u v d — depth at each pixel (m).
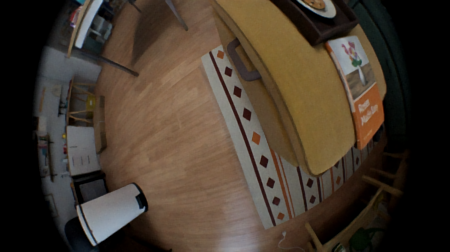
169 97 0.721
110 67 1.134
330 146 0.134
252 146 0.575
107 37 1.359
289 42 0.156
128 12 1.232
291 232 0.480
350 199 0.359
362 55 0.091
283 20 0.158
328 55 0.133
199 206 0.641
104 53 1.414
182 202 0.673
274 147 0.394
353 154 0.391
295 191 0.500
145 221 0.797
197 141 0.656
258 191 0.555
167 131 0.714
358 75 0.100
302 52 0.149
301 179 0.497
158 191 0.732
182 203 0.673
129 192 0.681
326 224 0.404
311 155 0.149
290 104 0.161
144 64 0.828
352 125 0.119
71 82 0.674
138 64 0.859
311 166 0.151
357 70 0.101
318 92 0.144
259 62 0.189
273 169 0.542
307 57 0.147
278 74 0.170
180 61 0.714
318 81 0.142
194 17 0.714
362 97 0.098
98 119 0.998
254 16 0.173
